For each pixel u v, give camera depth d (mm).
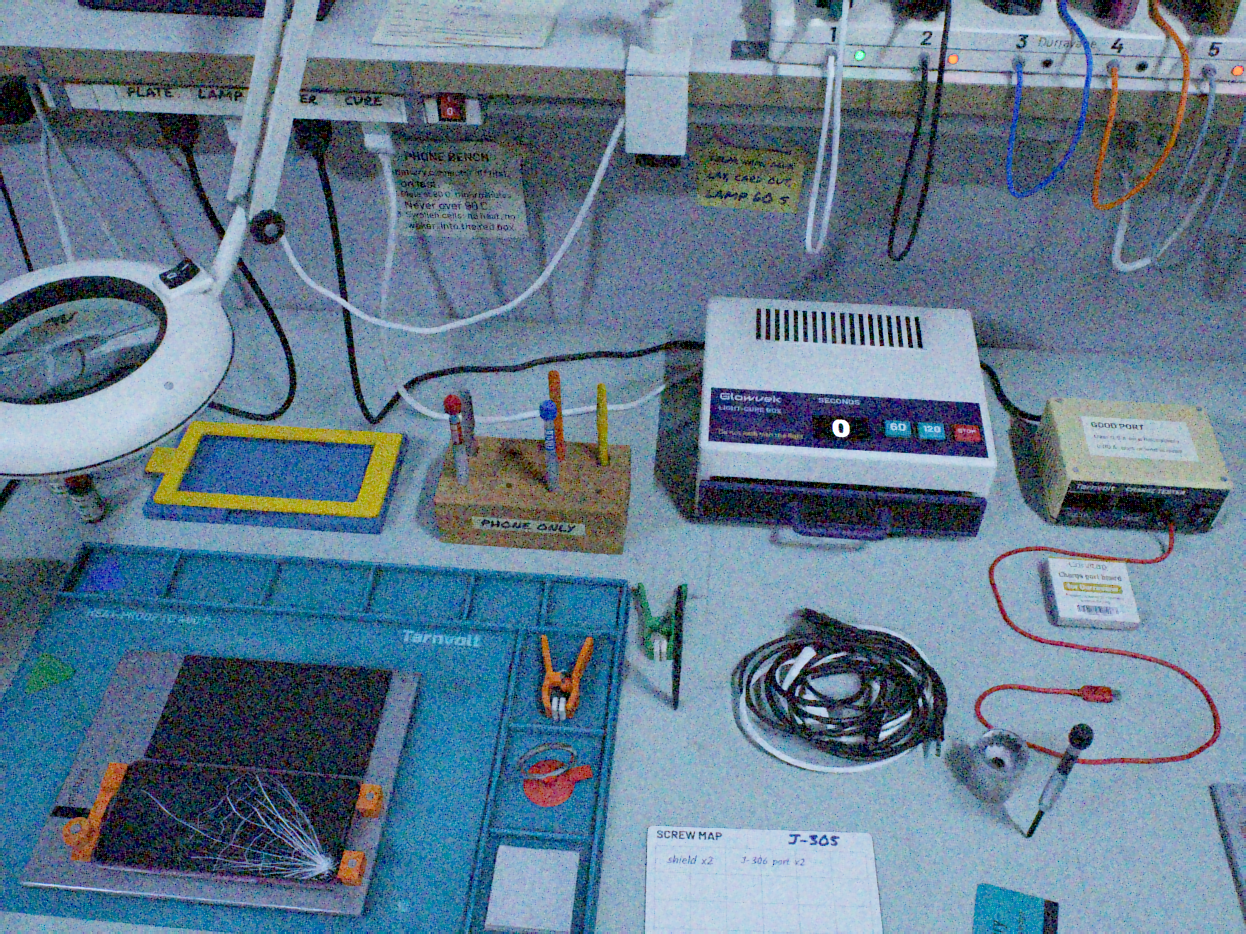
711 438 921
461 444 905
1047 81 740
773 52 750
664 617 900
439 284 1143
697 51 770
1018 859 773
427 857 774
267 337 1145
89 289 633
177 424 578
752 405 946
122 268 635
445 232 1095
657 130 772
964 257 1065
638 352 1118
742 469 929
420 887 760
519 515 928
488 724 843
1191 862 771
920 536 965
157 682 859
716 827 790
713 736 838
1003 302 1096
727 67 755
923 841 782
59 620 908
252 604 911
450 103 792
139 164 1075
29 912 750
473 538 954
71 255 1000
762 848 777
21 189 1108
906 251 778
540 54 769
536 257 1109
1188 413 974
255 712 837
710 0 821
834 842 780
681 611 765
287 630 901
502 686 865
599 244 1092
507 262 1116
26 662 882
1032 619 907
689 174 1029
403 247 1115
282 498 974
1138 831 786
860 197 1030
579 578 925
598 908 752
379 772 808
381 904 752
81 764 813
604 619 906
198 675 859
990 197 1018
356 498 992
